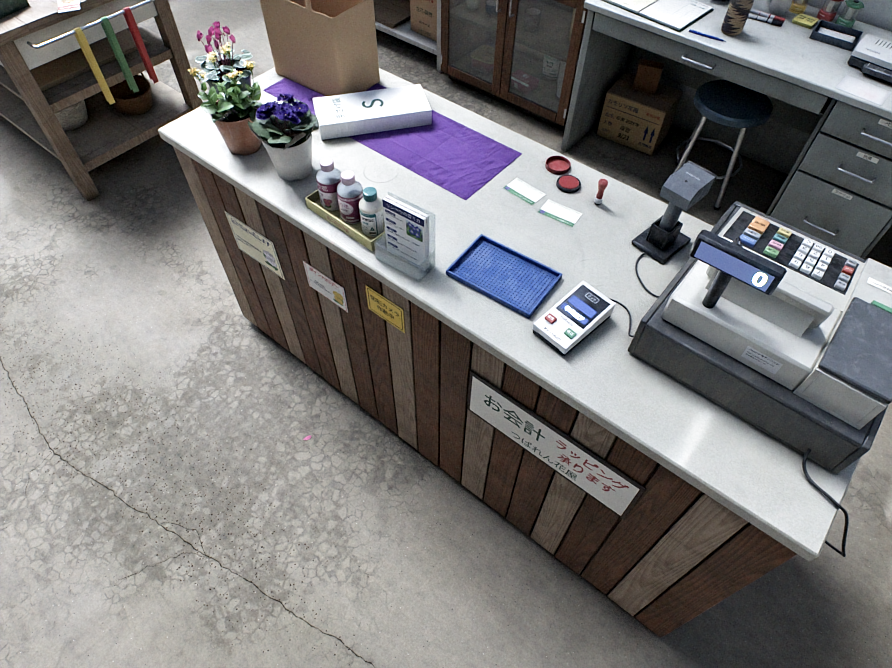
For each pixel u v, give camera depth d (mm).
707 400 1110
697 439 1062
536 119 3097
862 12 2279
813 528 968
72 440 1966
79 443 1960
